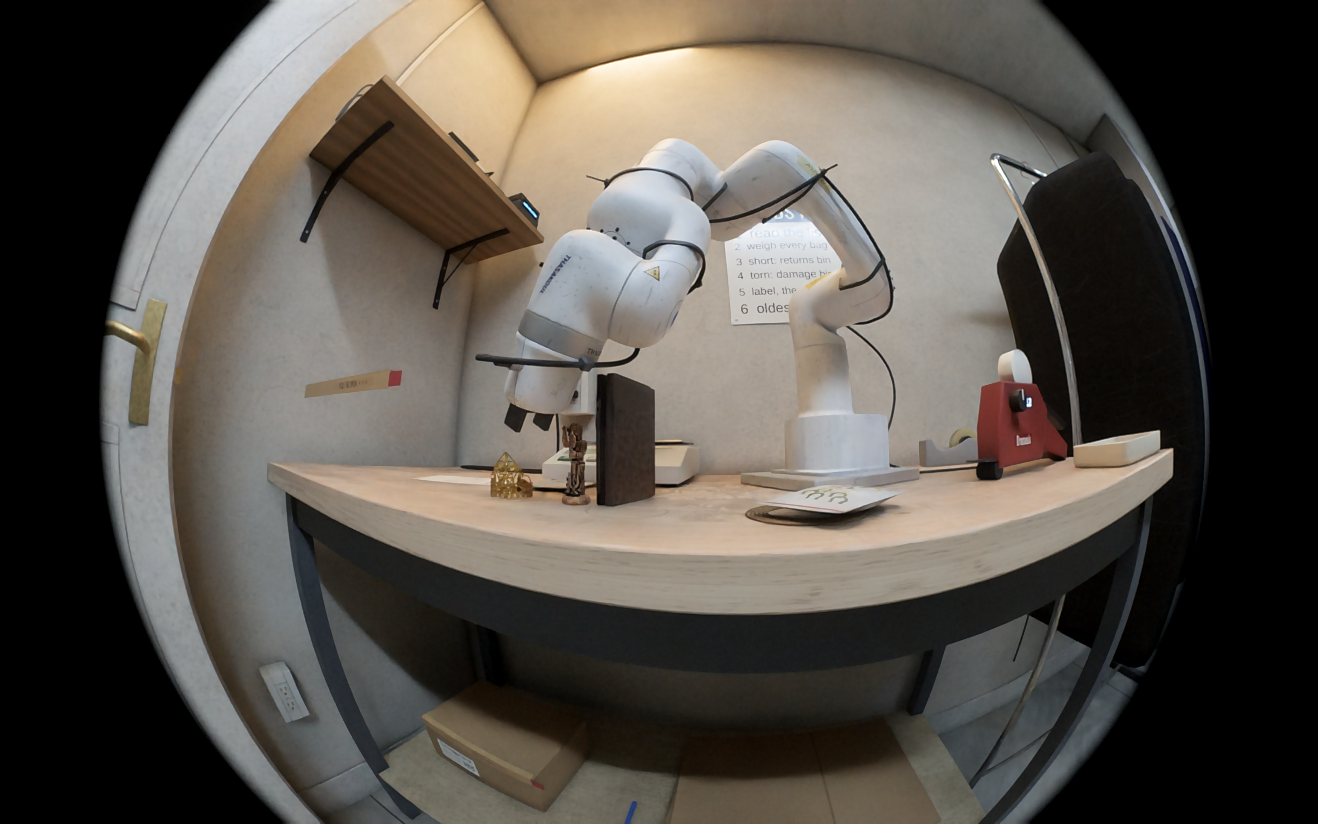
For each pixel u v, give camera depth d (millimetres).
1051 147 493
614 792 385
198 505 160
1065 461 230
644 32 915
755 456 723
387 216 605
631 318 256
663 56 1005
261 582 263
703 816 299
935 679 460
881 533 149
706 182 355
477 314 959
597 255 248
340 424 532
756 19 790
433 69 559
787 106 830
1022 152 568
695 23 856
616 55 1047
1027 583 125
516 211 735
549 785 345
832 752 413
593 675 726
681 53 987
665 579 155
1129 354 152
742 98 872
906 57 726
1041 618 308
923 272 675
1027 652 403
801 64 849
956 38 434
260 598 247
